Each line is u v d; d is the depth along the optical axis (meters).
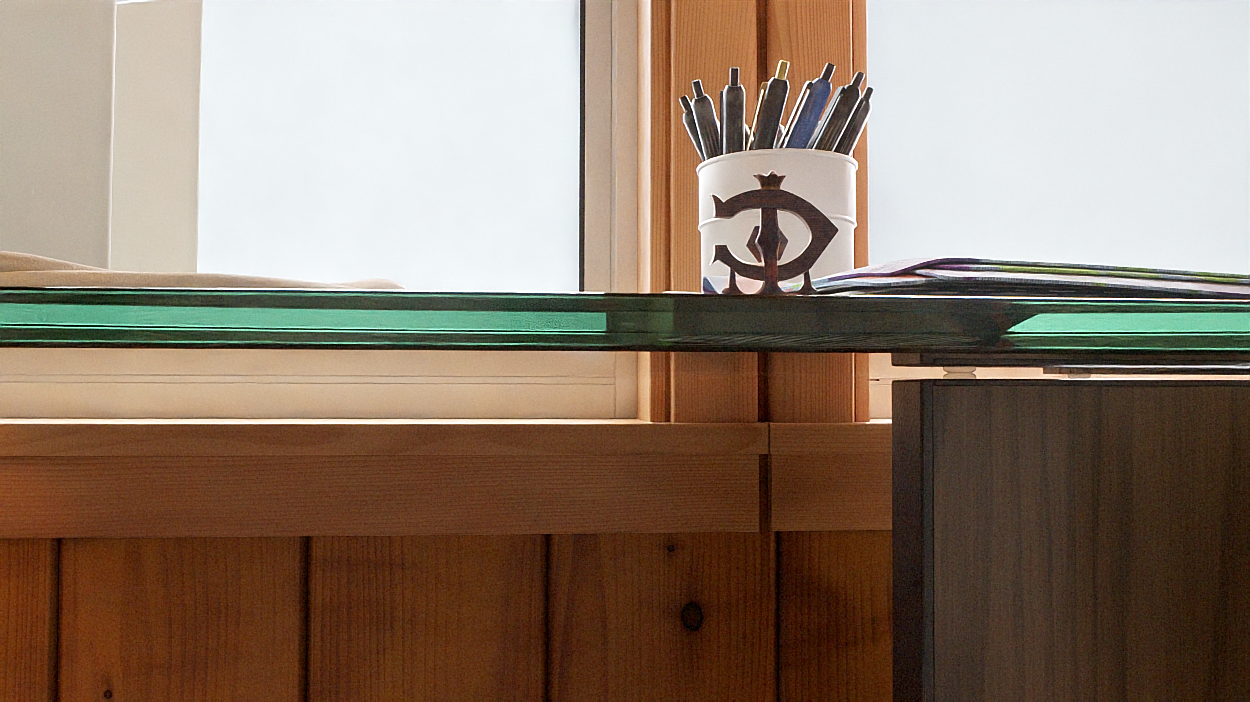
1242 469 0.422
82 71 0.382
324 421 0.738
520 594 0.732
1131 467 0.417
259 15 0.867
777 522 0.739
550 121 0.888
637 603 0.740
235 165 0.861
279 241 0.862
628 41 0.848
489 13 0.886
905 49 0.921
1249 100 0.953
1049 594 0.412
